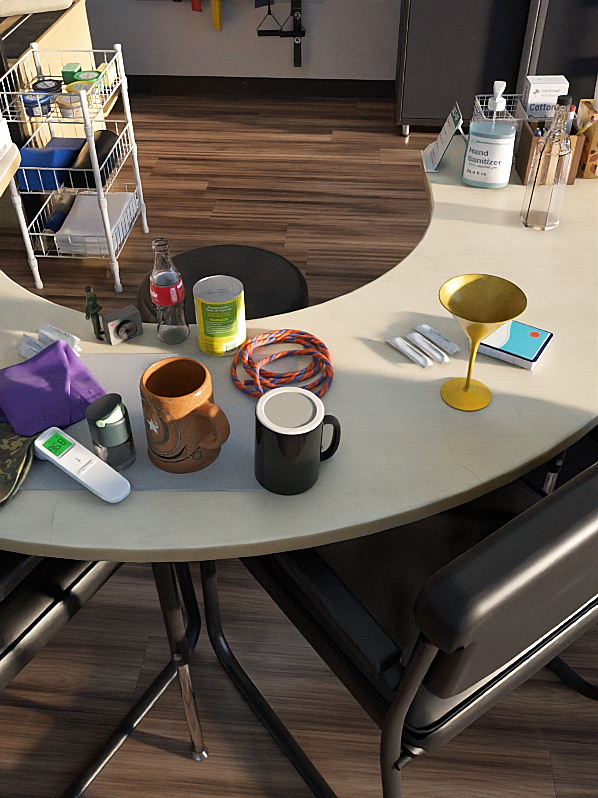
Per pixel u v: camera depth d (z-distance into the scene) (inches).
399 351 49.18
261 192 127.42
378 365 48.18
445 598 31.46
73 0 124.97
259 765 59.23
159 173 132.86
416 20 128.38
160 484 40.94
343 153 137.94
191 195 126.89
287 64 152.84
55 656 66.13
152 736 60.96
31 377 46.44
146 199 126.03
